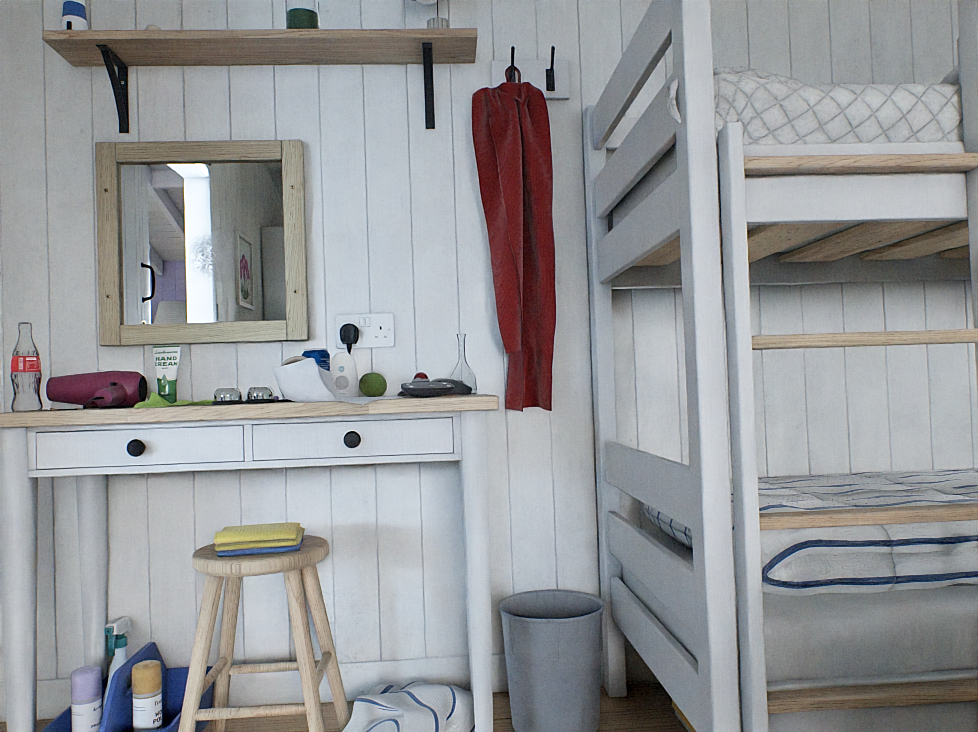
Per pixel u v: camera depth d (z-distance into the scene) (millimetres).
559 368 1957
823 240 1714
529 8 1978
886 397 2009
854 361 2006
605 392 1881
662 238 1339
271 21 1935
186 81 1918
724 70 1216
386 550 1918
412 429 1539
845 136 1197
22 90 1892
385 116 1947
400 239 1941
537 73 1954
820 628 1177
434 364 1937
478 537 1530
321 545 1590
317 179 1932
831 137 1198
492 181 1886
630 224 1556
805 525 1113
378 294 1934
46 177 1892
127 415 1469
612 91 1674
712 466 1140
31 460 1494
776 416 1989
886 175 1177
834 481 1674
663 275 1927
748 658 1106
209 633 1493
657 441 1968
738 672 1176
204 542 1891
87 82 1903
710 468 1140
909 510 1126
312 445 1526
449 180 1952
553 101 1974
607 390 1882
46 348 1879
